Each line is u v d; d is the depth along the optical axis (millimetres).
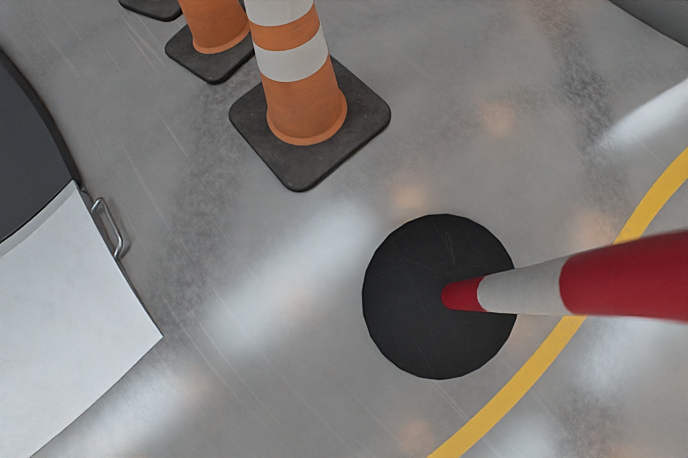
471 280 394
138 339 573
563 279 182
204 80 684
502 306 288
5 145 638
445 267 519
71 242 589
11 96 668
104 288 582
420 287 517
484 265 531
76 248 588
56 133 666
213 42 661
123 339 571
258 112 644
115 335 570
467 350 512
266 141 630
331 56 669
